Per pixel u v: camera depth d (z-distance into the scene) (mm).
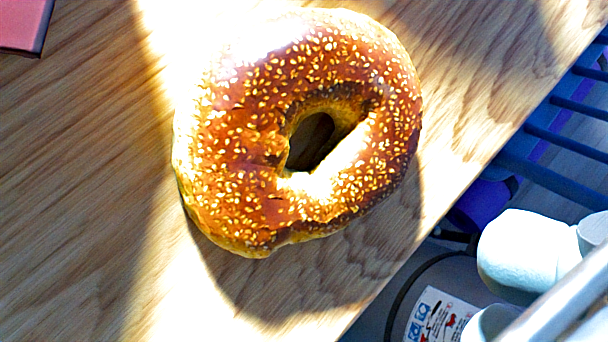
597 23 381
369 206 253
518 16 336
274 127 223
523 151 769
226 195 216
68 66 203
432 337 729
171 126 225
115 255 215
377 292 286
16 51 153
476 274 777
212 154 212
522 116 342
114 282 215
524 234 100
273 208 227
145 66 218
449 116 308
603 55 1400
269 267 251
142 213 220
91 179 209
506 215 106
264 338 251
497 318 115
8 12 151
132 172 217
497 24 327
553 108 801
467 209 1175
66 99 203
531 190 1429
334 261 270
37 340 201
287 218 232
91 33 207
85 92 207
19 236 197
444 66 305
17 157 195
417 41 294
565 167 1503
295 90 225
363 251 280
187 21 227
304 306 262
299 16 229
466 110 315
